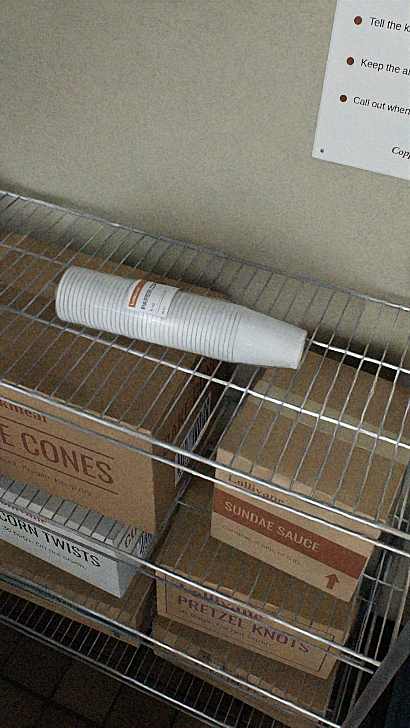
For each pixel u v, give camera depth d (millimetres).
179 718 1661
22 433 1063
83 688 1704
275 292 1153
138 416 933
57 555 1384
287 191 1009
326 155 940
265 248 1098
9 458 1143
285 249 1083
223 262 1156
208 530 1247
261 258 1116
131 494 1057
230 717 1668
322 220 1018
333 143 923
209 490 1307
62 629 1806
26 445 1086
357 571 979
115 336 1043
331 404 1004
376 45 816
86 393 960
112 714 1663
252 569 1195
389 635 1794
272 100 922
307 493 910
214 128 988
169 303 886
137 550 1375
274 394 1014
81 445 1014
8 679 1716
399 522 760
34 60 1038
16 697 1685
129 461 990
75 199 1200
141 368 997
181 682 1721
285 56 874
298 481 907
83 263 1168
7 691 1694
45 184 1206
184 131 1012
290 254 1086
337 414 990
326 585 1049
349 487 902
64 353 932
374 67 834
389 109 861
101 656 1761
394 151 895
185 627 1479
